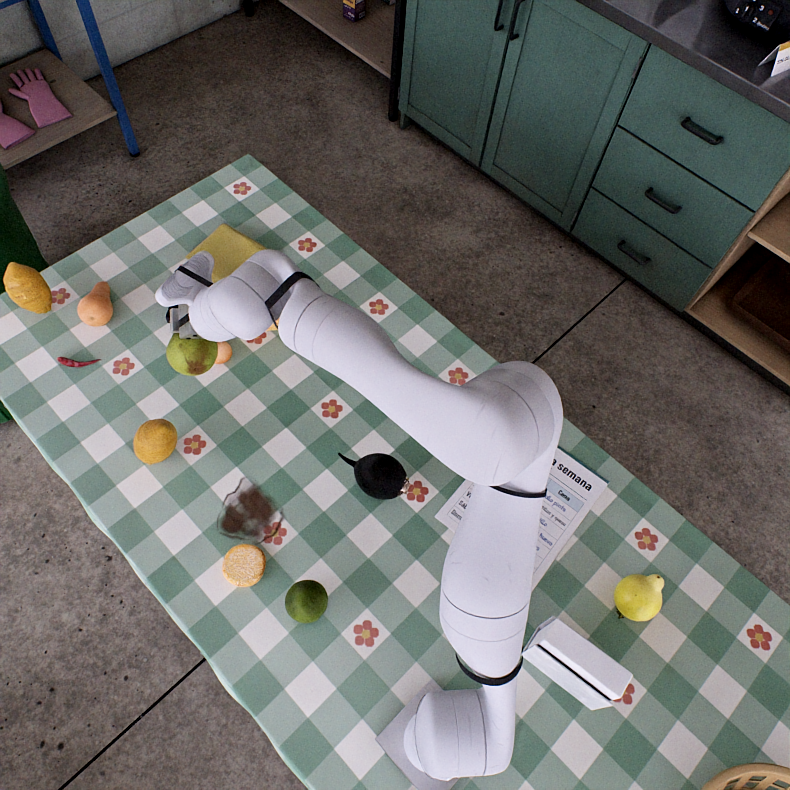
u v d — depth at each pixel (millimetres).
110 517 1191
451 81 2450
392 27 2877
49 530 1925
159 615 1828
